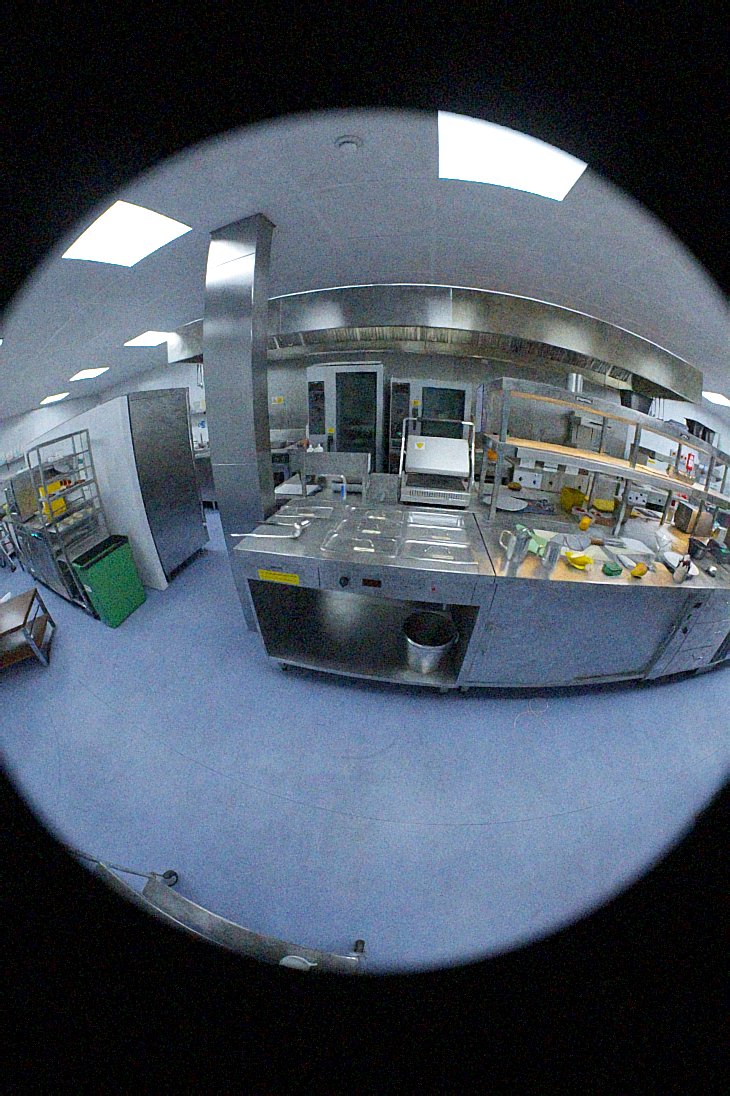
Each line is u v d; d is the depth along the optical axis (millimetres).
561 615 1132
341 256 1394
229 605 2226
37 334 818
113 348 2134
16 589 1883
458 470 1572
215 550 3053
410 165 466
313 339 3419
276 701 1475
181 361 2672
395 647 1666
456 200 682
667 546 1193
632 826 512
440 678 1450
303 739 1273
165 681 1467
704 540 1373
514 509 1630
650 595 1013
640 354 1617
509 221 754
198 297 1680
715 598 860
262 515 1529
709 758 538
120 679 1380
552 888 413
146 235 597
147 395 1815
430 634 1638
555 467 1306
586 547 1232
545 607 1129
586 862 465
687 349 1157
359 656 1602
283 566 1241
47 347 1133
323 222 945
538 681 1338
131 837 527
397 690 1581
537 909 336
